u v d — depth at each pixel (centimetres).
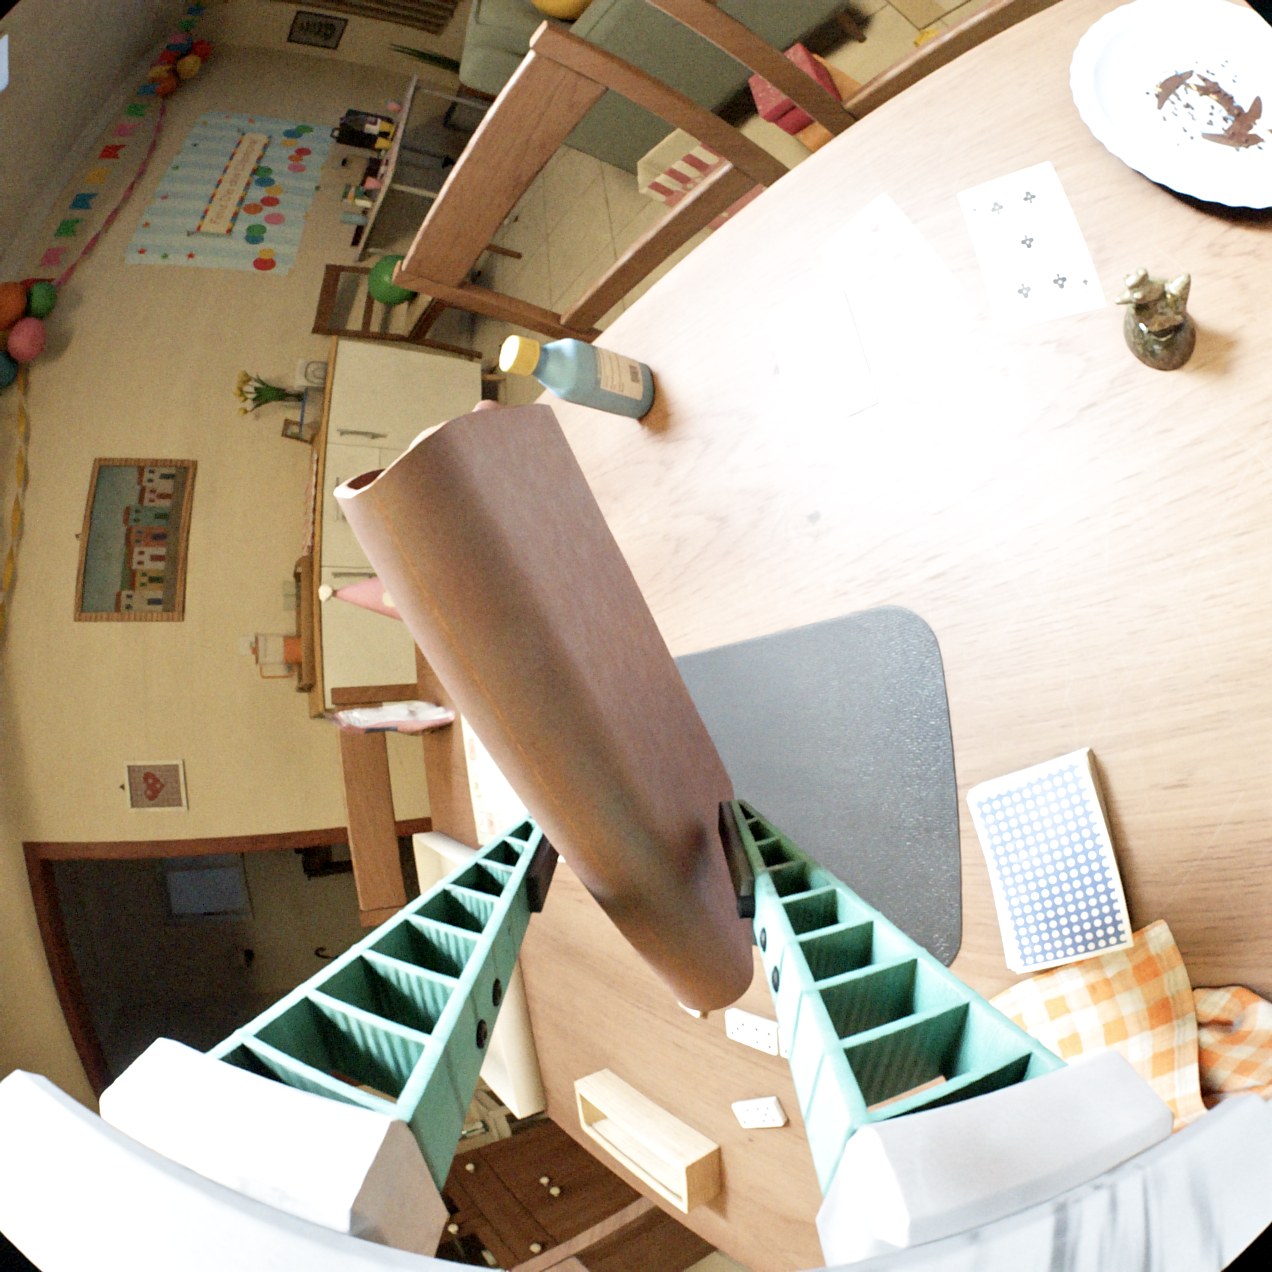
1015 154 18.4
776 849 9.1
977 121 19.5
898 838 26.5
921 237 24.0
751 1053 33.6
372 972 5.4
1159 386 15.7
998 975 21.1
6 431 137.4
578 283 199.7
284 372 224.8
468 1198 126.5
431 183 290.7
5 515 137.5
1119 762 17.9
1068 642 20.1
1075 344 18.6
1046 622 20.9
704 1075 37.3
